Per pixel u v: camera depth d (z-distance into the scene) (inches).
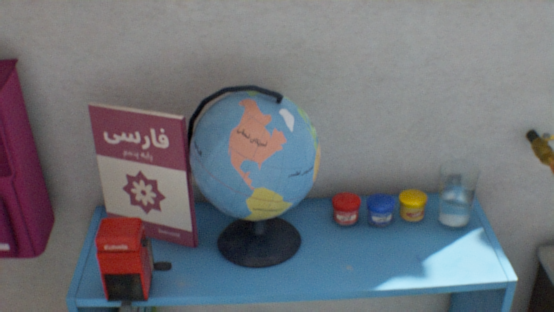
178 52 42.95
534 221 50.36
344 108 45.23
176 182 41.47
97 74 43.47
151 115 39.74
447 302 53.43
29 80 43.47
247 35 42.56
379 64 43.77
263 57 43.31
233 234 43.57
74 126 45.24
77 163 46.64
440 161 47.46
